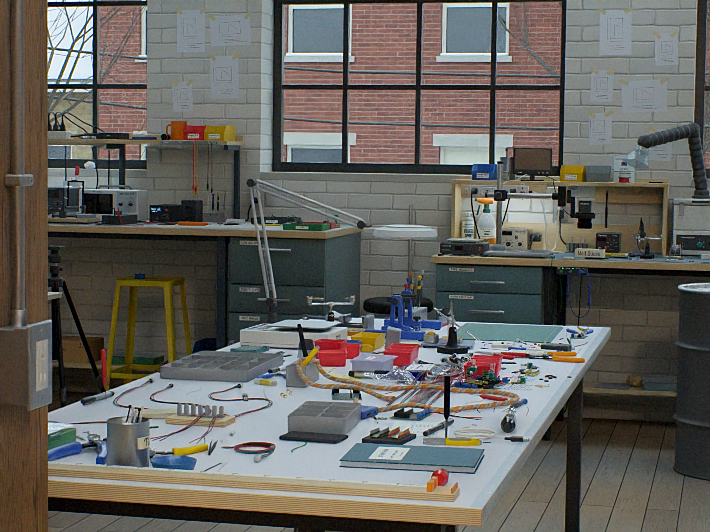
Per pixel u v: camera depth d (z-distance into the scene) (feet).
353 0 25.708
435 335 13.175
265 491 7.463
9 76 6.940
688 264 21.782
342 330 13.168
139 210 24.920
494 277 22.520
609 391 23.400
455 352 12.699
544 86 25.076
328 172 25.945
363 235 25.199
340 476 7.835
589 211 22.569
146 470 7.724
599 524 17.412
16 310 6.942
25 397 6.883
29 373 6.858
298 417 8.991
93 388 26.474
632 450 21.856
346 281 24.191
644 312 24.238
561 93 24.991
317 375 11.140
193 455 8.328
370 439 8.731
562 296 24.091
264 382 10.878
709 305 19.748
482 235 24.297
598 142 24.218
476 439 8.769
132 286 23.717
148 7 25.786
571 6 24.181
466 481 7.754
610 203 24.247
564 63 24.947
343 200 25.237
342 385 10.465
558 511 18.027
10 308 7.020
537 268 22.366
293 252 22.974
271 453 8.394
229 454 8.369
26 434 7.220
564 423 24.007
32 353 6.872
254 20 25.379
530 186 23.770
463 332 14.228
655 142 23.027
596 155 24.247
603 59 24.122
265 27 25.574
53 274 19.525
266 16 25.610
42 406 7.381
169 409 9.599
